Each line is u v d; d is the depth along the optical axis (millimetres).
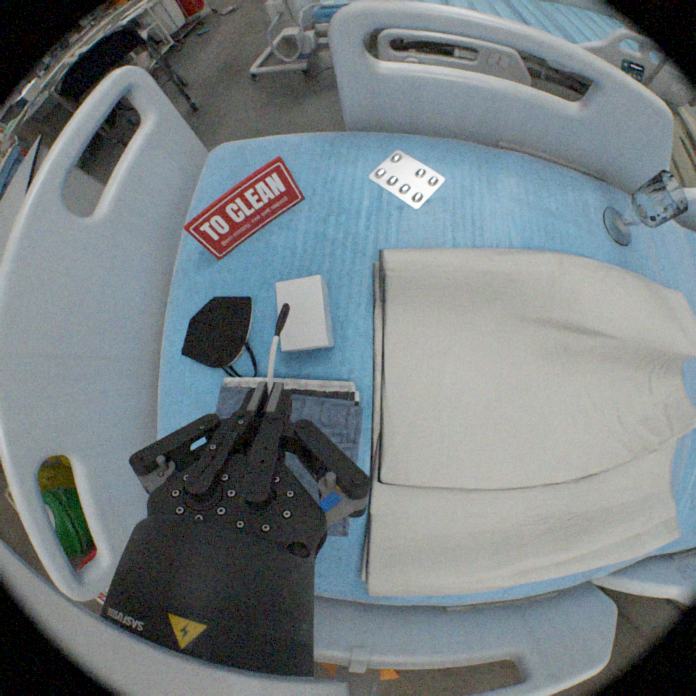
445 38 628
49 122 812
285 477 118
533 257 290
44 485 863
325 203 394
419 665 244
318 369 382
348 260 387
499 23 160
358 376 376
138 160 313
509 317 334
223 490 106
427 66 290
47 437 214
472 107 339
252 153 415
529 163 366
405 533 343
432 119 390
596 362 315
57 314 236
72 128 163
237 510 98
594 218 350
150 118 301
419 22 193
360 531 365
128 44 517
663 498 264
